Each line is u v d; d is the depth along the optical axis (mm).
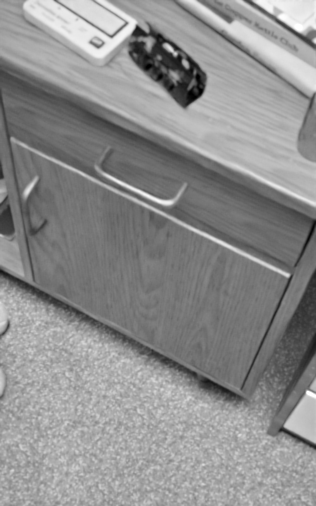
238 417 1392
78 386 1401
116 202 954
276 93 805
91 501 1314
